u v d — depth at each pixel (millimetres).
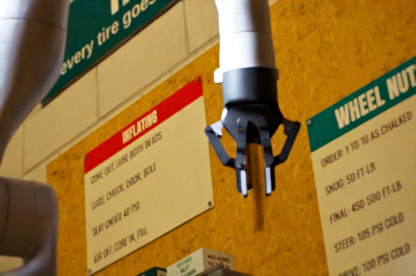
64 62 3265
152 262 2606
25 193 1161
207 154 2551
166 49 2862
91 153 2962
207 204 2497
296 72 2385
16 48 1170
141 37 2977
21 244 1157
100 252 2791
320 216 2196
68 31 3302
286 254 2246
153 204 2665
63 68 3260
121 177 2812
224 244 2413
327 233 2166
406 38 2148
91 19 3209
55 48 1193
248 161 2361
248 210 2381
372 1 2256
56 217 1164
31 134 3320
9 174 3363
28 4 1179
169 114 2720
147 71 2904
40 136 3271
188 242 2517
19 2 1179
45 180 3173
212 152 2542
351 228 2118
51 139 3212
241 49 1384
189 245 2511
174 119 2697
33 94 1179
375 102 2163
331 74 2293
